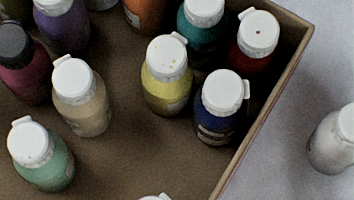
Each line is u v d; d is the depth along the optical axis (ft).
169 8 1.867
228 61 1.790
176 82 1.699
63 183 1.818
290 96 1.952
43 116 1.923
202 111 1.692
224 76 1.613
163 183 1.884
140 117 1.923
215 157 1.900
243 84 1.614
